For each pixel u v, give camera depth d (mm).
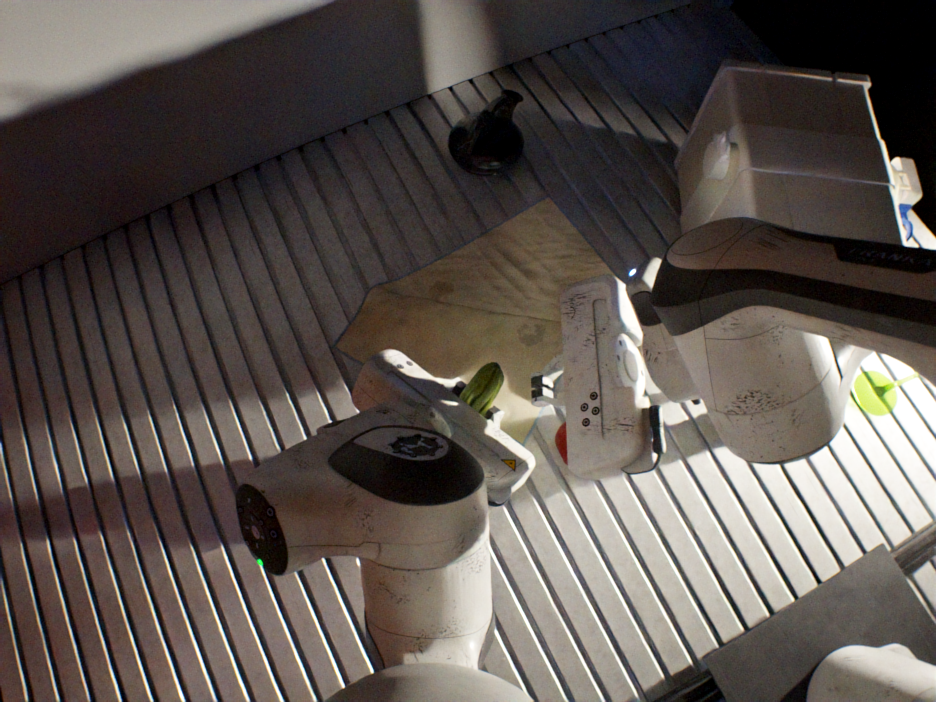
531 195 925
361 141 970
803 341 344
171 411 819
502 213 929
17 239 840
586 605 720
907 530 734
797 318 295
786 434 365
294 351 846
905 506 745
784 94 708
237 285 885
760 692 644
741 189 671
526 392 816
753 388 357
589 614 716
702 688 654
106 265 905
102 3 612
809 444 365
